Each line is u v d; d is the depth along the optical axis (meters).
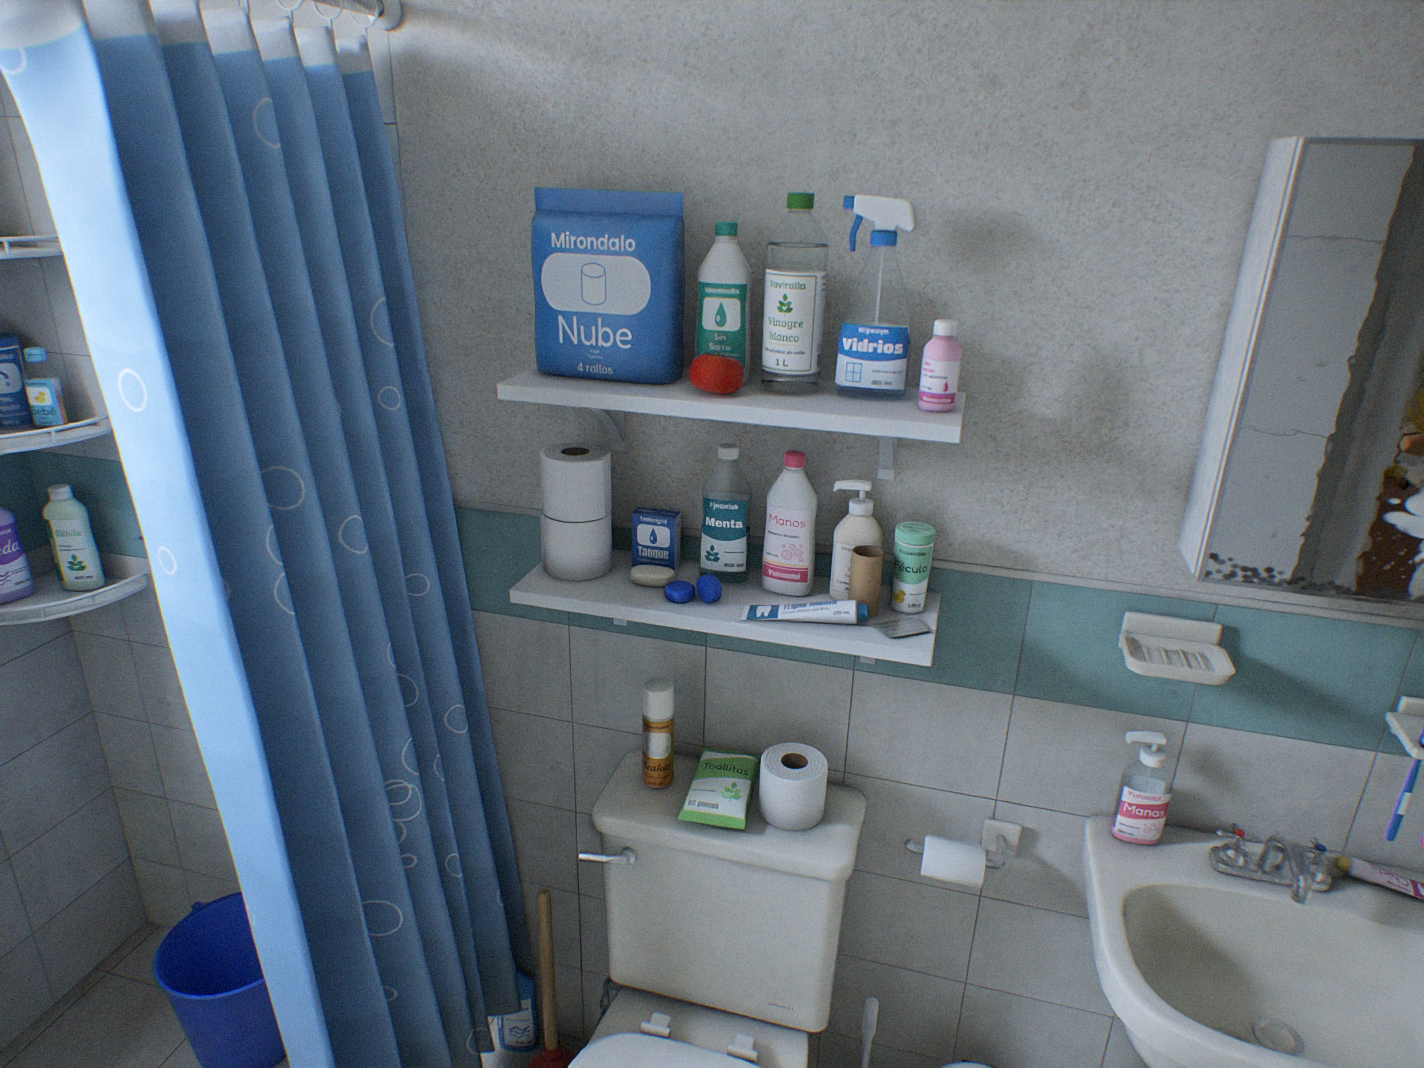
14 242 1.661
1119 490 1.300
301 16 1.375
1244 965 1.339
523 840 1.843
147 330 1.008
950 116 1.192
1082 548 1.342
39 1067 1.909
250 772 1.198
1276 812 1.404
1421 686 1.283
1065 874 1.539
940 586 1.421
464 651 1.667
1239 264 1.164
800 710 1.565
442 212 1.424
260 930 1.320
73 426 1.664
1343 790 1.364
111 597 1.796
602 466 1.373
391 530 1.407
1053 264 1.221
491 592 1.651
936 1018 1.720
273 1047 1.902
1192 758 1.409
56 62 0.951
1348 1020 1.275
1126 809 1.385
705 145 1.286
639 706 1.652
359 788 1.393
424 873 1.543
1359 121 1.081
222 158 1.085
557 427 1.500
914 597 1.330
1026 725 1.464
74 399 1.753
